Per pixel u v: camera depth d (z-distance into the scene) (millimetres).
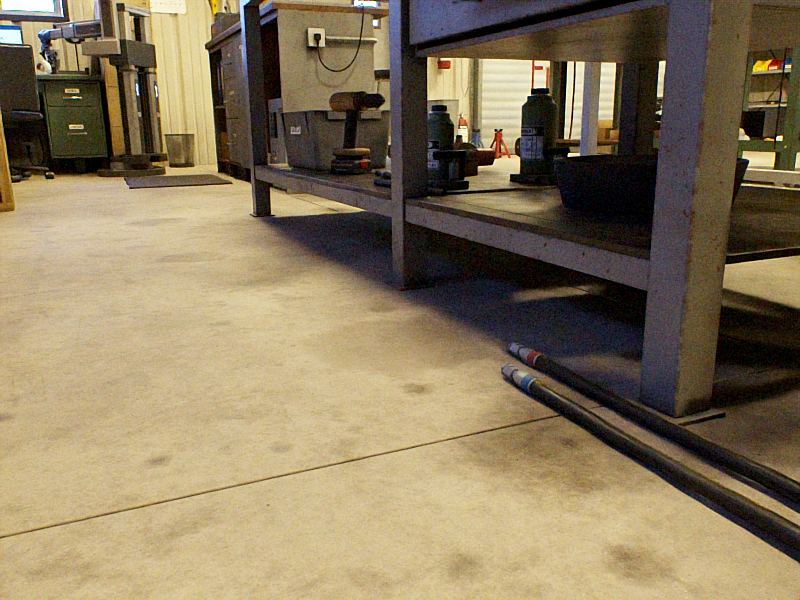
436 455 754
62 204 3260
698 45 732
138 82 5087
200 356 1087
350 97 2085
